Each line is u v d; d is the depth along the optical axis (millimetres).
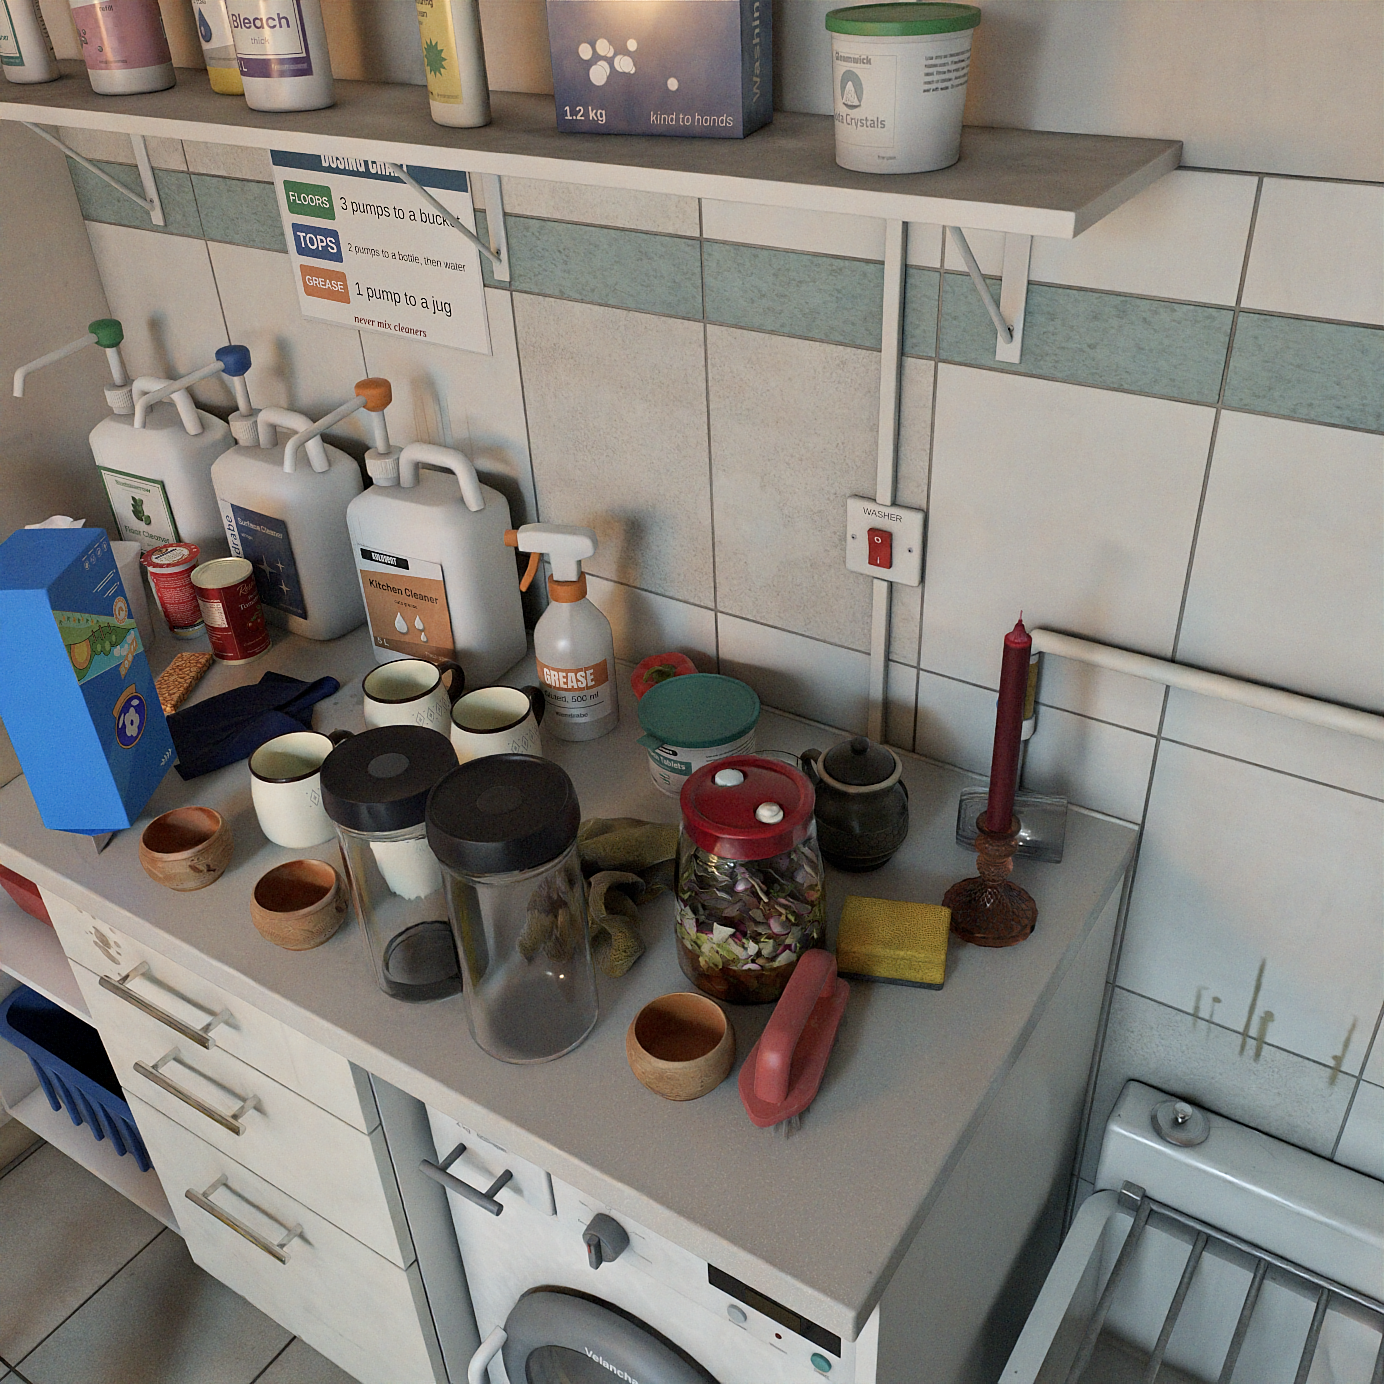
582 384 1451
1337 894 1245
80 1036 2082
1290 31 940
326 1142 1357
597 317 1394
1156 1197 1457
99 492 1933
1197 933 1355
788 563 1414
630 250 1330
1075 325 1118
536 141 1110
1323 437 1053
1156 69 999
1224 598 1164
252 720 1523
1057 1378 1430
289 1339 1851
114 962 1439
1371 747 1156
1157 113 1013
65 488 1886
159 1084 1421
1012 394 1179
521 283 1428
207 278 1713
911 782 1406
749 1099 1023
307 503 1596
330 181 1507
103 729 1285
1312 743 1185
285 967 1214
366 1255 1452
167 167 1651
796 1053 1059
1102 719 1292
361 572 1563
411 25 1354
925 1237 1035
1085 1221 1458
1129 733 1283
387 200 1474
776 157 1021
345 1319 1598
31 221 1742
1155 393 1109
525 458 1553
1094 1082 1540
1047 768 1357
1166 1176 1433
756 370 1317
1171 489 1141
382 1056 1125
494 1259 1440
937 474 1261
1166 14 977
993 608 1299
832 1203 985
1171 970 1397
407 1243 1400
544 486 1560
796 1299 944
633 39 1071
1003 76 1062
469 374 1537
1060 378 1150
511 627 1600
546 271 1401
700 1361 1287
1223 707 1215
